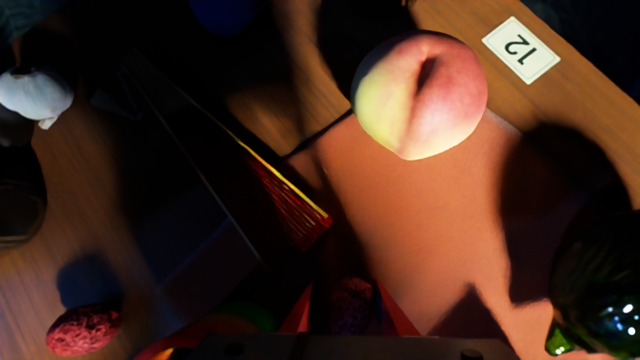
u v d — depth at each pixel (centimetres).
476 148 24.1
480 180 23.7
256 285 24.1
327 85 26.6
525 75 24.8
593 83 24.1
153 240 25.8
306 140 25.9
